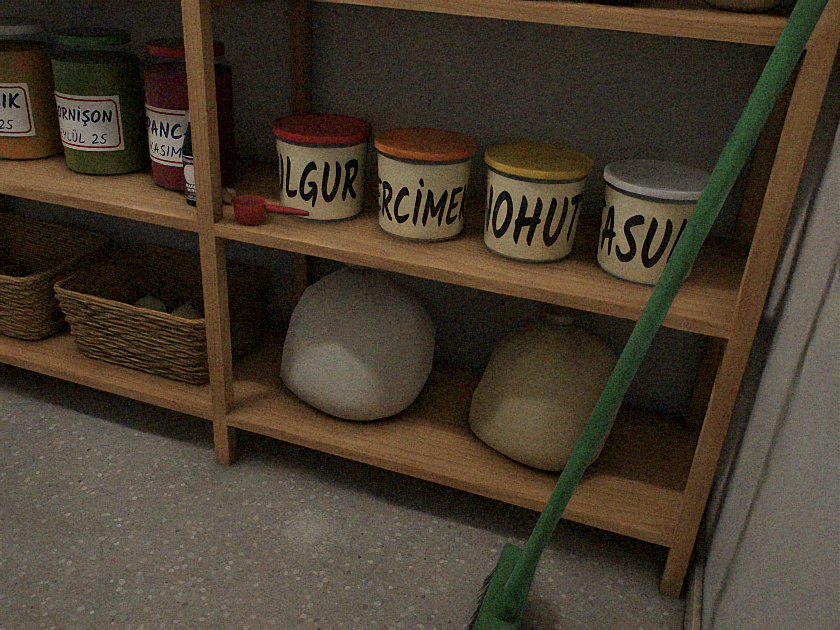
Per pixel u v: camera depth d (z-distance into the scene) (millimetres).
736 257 1283
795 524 715
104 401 1683
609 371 1323
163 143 1374
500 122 1435
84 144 1437
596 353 1324
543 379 1287
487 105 1430
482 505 1453
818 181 974
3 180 1418
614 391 876
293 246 1247
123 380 1542
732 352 1071
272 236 1253
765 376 1056
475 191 1507
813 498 672
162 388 1525
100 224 1869
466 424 1475
